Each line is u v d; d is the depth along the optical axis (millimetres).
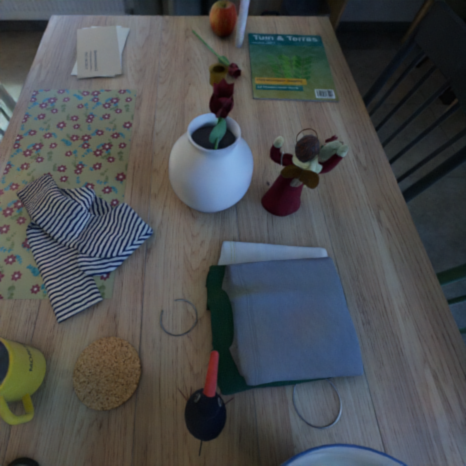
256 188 567
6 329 441
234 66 703
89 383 403
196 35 800
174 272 486
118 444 376
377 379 414
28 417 347
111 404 391
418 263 497
